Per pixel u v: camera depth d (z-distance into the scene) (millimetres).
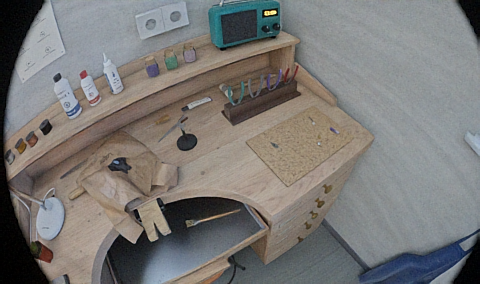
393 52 543
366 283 1063
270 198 558
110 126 725
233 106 730
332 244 1295
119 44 589
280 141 684
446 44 366
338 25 676
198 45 758
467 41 299
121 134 704
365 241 1049
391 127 675
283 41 777
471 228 417
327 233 1354
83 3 418
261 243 926
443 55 391
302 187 575
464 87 366
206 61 680
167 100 822
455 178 474
